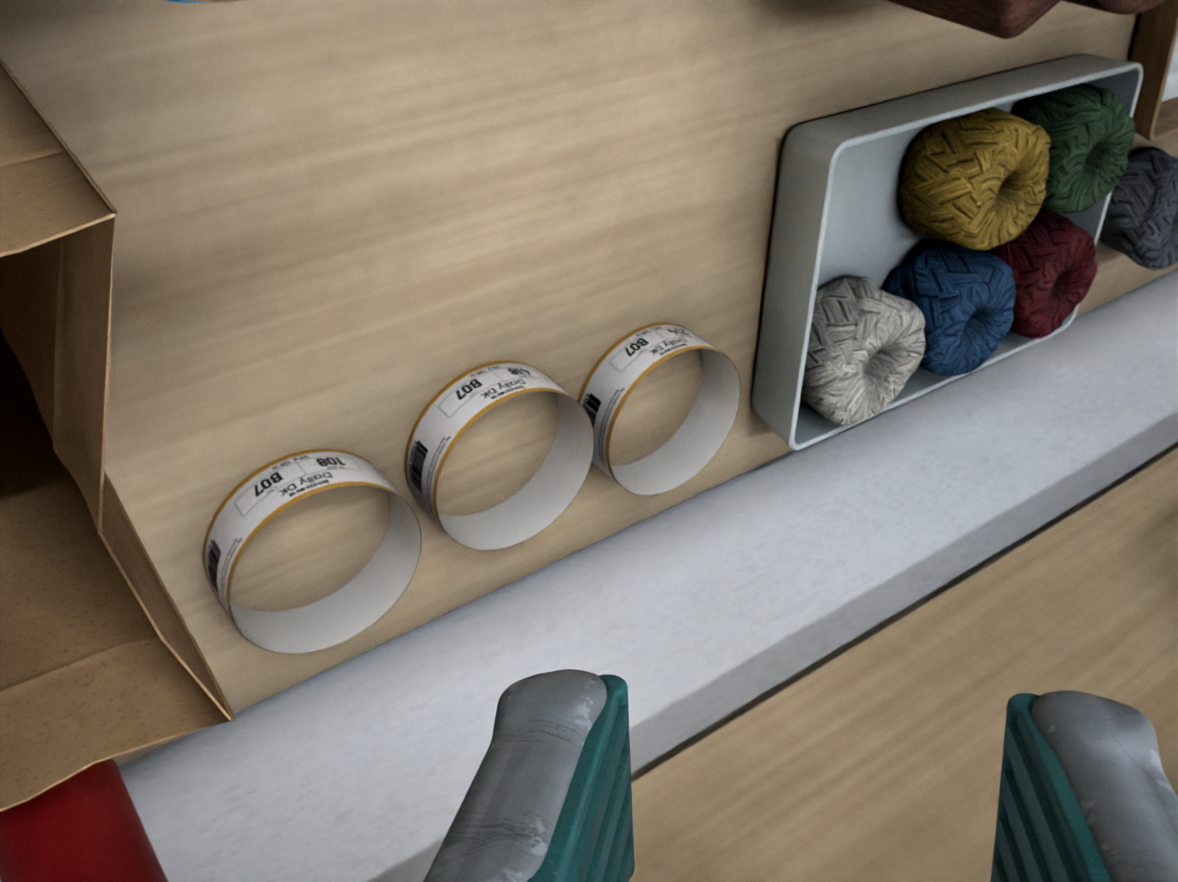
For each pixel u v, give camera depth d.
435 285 0.508
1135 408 0.806
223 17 0.396
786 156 0.593
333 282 0.476
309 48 0.420
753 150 0.589
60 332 0.207
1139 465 0.749
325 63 0.427
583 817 0.095
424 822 0.519
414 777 0.540
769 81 0.571
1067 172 0.677
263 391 0.481
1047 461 0.753
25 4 0.354
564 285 0.555
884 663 0.578
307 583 0.551
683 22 0.520
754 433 0.717
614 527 0.677
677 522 0.698
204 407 0.468
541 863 0.087
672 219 0.578
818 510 0.709
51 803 0.385
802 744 0.535
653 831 0.495
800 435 0.682
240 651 0.546
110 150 0.395
